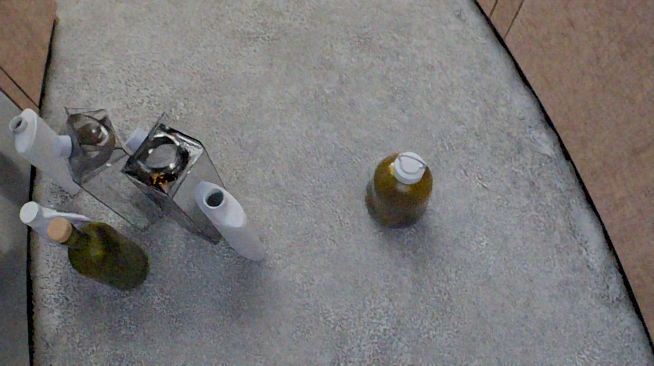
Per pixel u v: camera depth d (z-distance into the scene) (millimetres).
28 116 526
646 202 494
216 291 590
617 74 498
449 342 564
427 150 700
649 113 458
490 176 681
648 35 426
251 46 797
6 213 516
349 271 609
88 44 806
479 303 586
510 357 553
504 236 635
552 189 673
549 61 640
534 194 668
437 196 664
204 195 462
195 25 824
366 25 828
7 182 533
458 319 577
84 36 817
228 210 468
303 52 787
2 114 546
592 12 510
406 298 592
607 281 598
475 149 704
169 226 632
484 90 762
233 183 666
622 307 577
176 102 736
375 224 641
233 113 726
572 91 603
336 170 679
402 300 591
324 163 686
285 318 577
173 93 742
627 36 460
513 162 694
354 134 711
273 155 689
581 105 590
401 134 713
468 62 792
